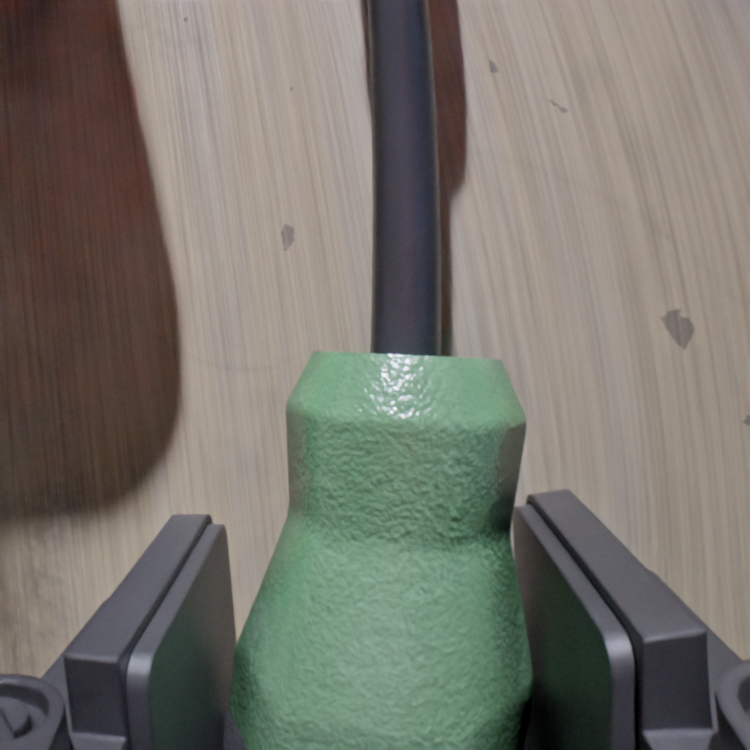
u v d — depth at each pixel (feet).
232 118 0.347
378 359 0.217
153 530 0.324
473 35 0.299
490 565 0.193
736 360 0.223
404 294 0.237
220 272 0.335
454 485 0.189
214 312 0.332
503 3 0.295
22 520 0.358
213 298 0.334
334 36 0.330
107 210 0.370
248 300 0.326
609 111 0.266
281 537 0.240
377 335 0.241
